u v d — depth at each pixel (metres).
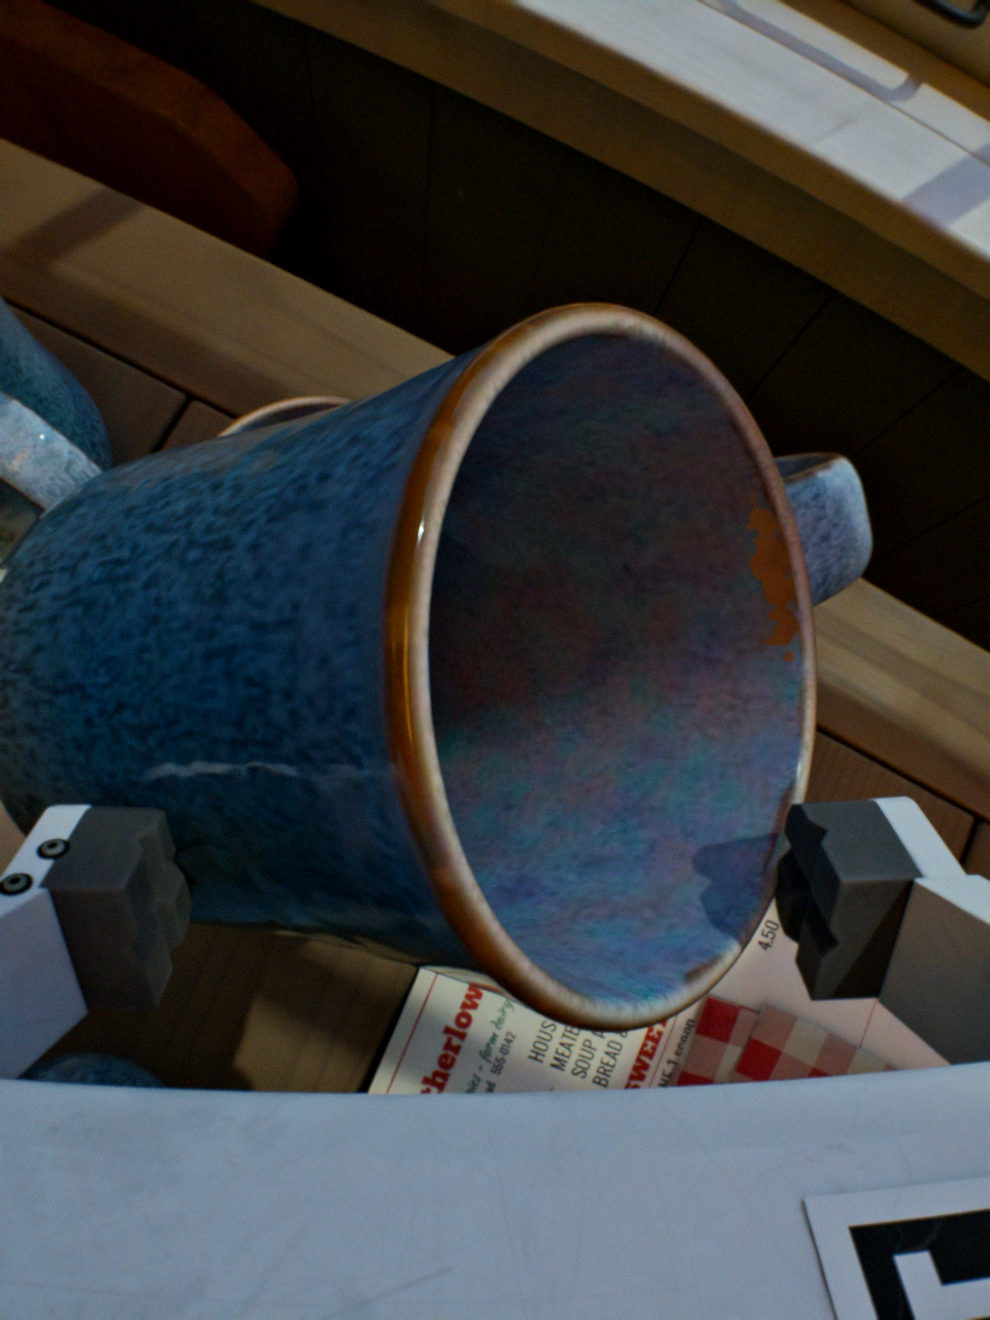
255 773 0.086
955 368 0.516
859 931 0.095
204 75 0.583
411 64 0.471
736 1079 0.332
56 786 0.116
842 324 0.532
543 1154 0.054
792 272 0.513
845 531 0.132
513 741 0.152
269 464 0.097
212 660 0.089
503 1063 0.327
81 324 0.358
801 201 0.438
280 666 0.080
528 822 0.139
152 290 0.364
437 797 0.069
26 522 0.286
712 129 0.379
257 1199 0.050
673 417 0.111
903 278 0.450
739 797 0.121
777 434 0.676
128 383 0.356
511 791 0.146
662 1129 0.056
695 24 0.370
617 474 0.123
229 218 0.580
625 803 0.131
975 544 0.674
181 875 0.107
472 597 0.158
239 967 0.324
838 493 0.131
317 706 0.076
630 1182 0.052
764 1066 0.334
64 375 0.287
